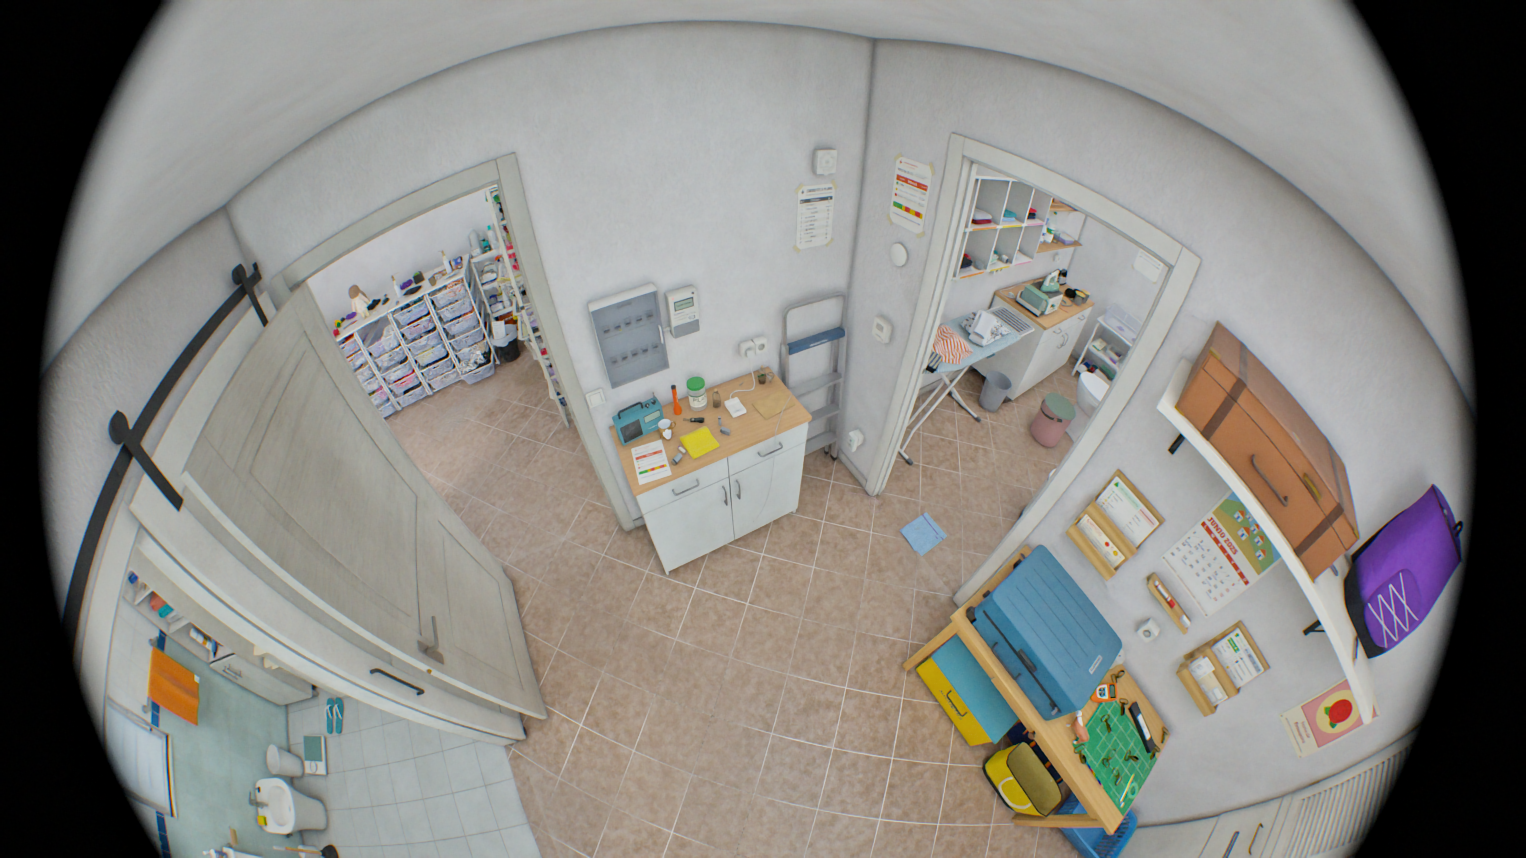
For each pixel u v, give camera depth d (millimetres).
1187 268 652
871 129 1536
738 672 1941
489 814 1261
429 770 1331
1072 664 993
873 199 1729
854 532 2506
